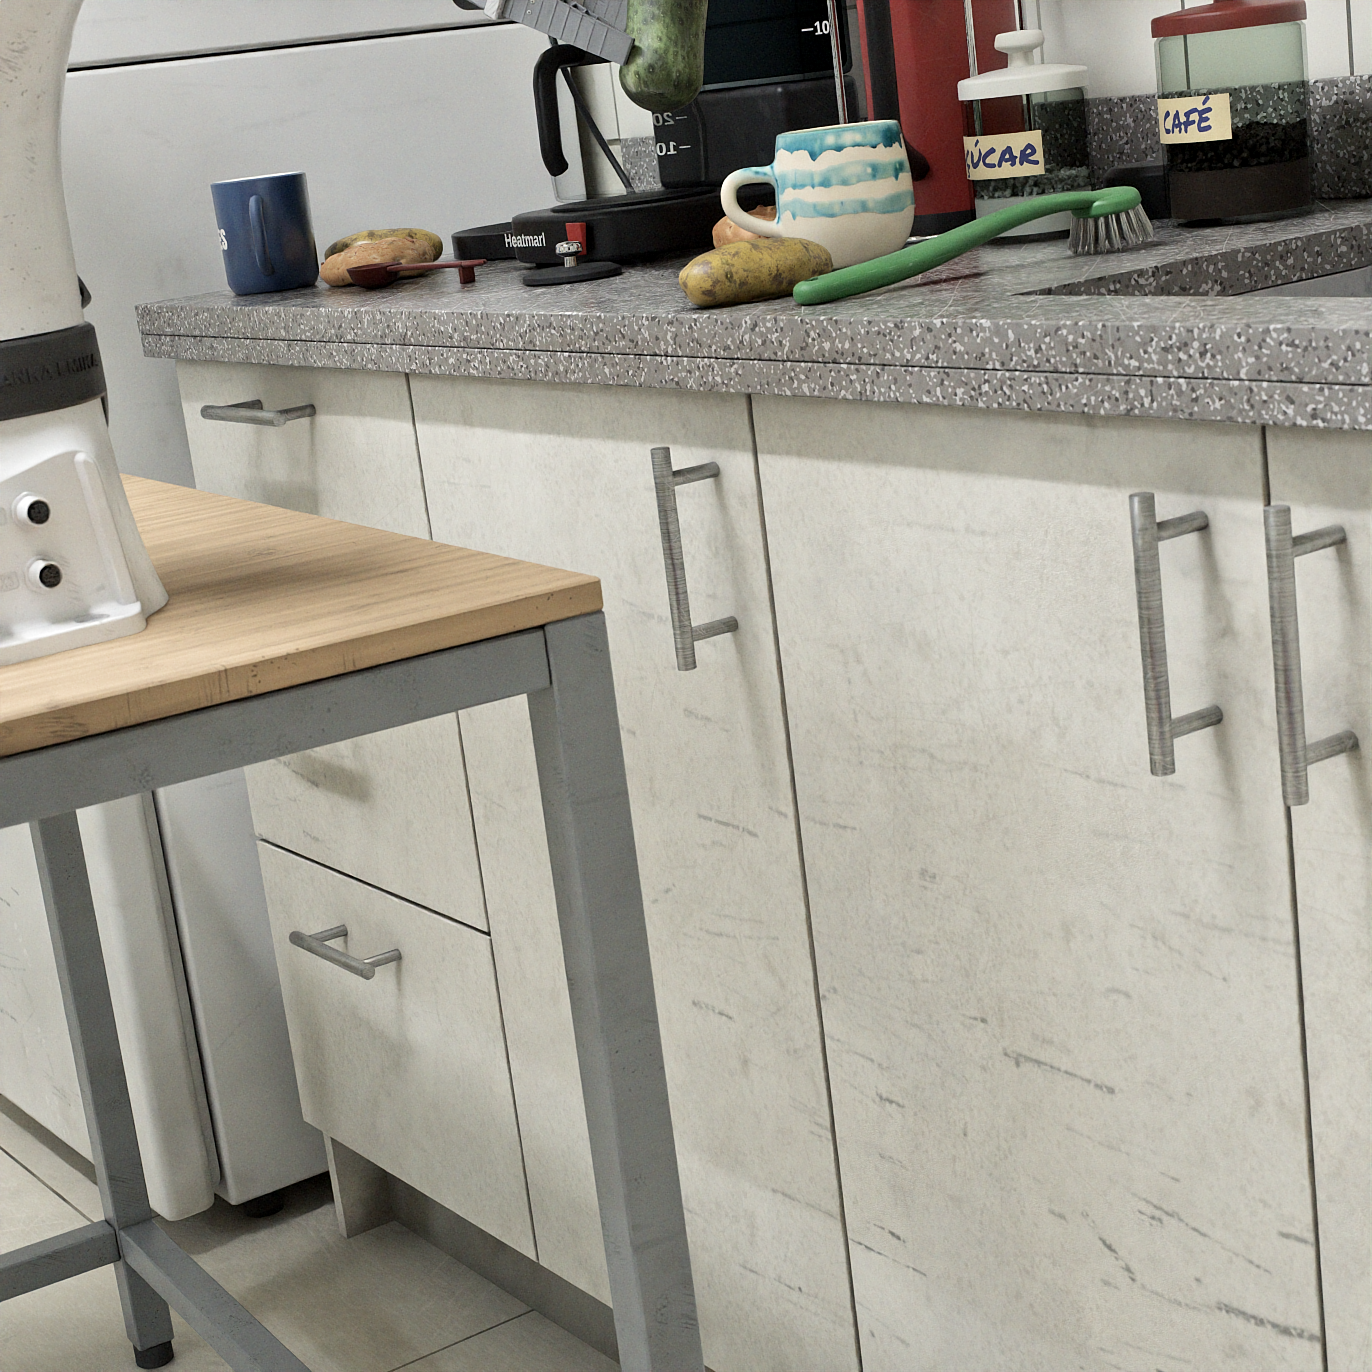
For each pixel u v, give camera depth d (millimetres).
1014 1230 1450
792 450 1449
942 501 1349
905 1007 1487
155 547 1412
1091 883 1322
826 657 1470
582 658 1175
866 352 1337
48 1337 2231
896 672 1418
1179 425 1190
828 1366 1656
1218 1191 1296
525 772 1808
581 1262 1919
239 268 2079
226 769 1093
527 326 1617
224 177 2225
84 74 2142
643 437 1576
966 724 1377
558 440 1661
